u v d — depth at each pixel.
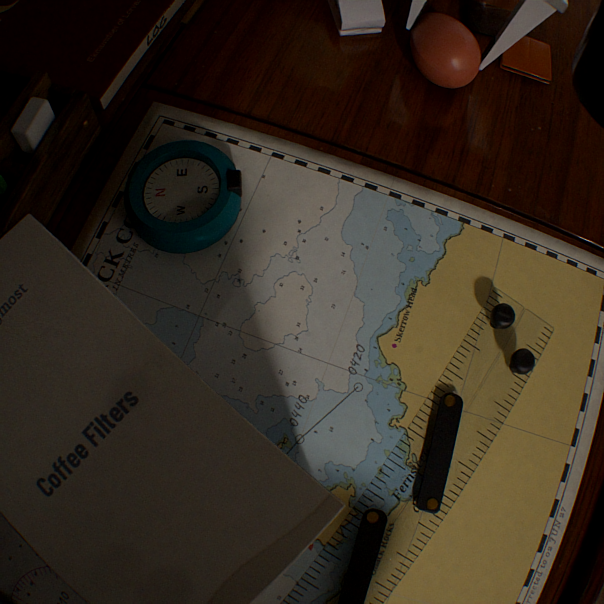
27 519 0.231
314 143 0.492
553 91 0.524
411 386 0.428
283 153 0.488
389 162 0.490
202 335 0.437
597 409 0.424
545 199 0.483
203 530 0.234
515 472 0.408
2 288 0.266
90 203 0.469
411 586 0.380
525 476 0.407
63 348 0.258
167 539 0.233
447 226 0.471
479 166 0.491
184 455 0.245
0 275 0.268
